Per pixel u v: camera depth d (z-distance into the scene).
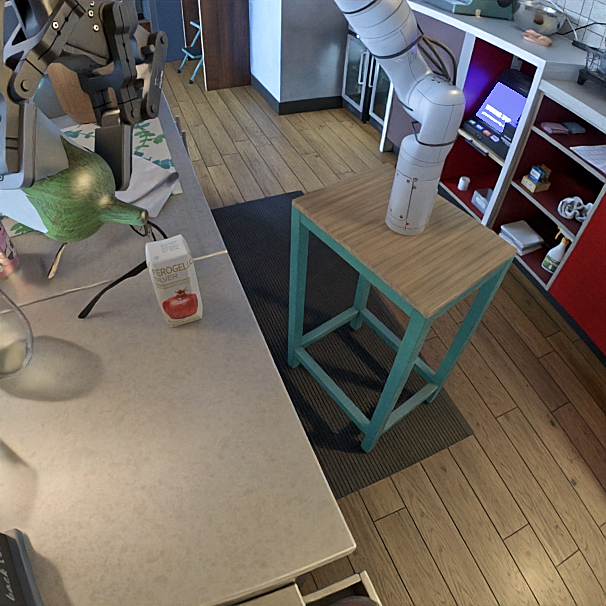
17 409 0.400
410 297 0.777
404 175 0.802
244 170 2.357
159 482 0.364
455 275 0.821
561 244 1.622
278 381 0.442
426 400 1.400
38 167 0.178
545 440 1.326
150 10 3.871
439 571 1.057
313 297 1.726
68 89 0.754
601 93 1.347
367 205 0.963
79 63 0.188
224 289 0.525
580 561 1.043
